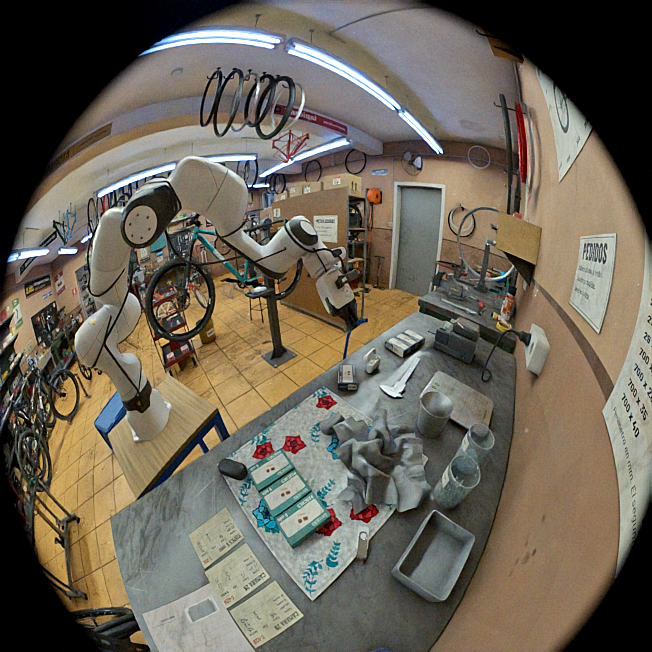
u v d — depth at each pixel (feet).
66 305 7.640
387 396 1.934
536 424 1.000
